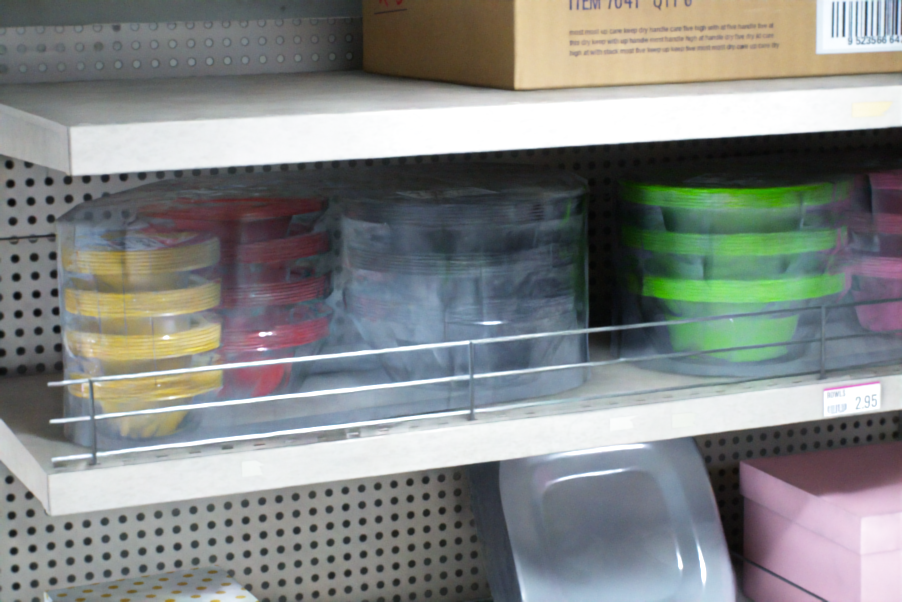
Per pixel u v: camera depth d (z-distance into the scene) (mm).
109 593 1568
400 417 1518
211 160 1228
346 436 1460
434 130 1285
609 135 1336
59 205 1687
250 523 1805
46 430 1497
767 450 2018
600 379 1643
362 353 1462
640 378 1643
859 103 1412
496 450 1499
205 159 1226
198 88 1547
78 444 1451
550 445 1516
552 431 1515
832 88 1435
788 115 1390
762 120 1382
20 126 1361
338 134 1259
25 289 1687
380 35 1679
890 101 1422
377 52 1689
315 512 1830
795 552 1825
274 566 1821
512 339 1510
